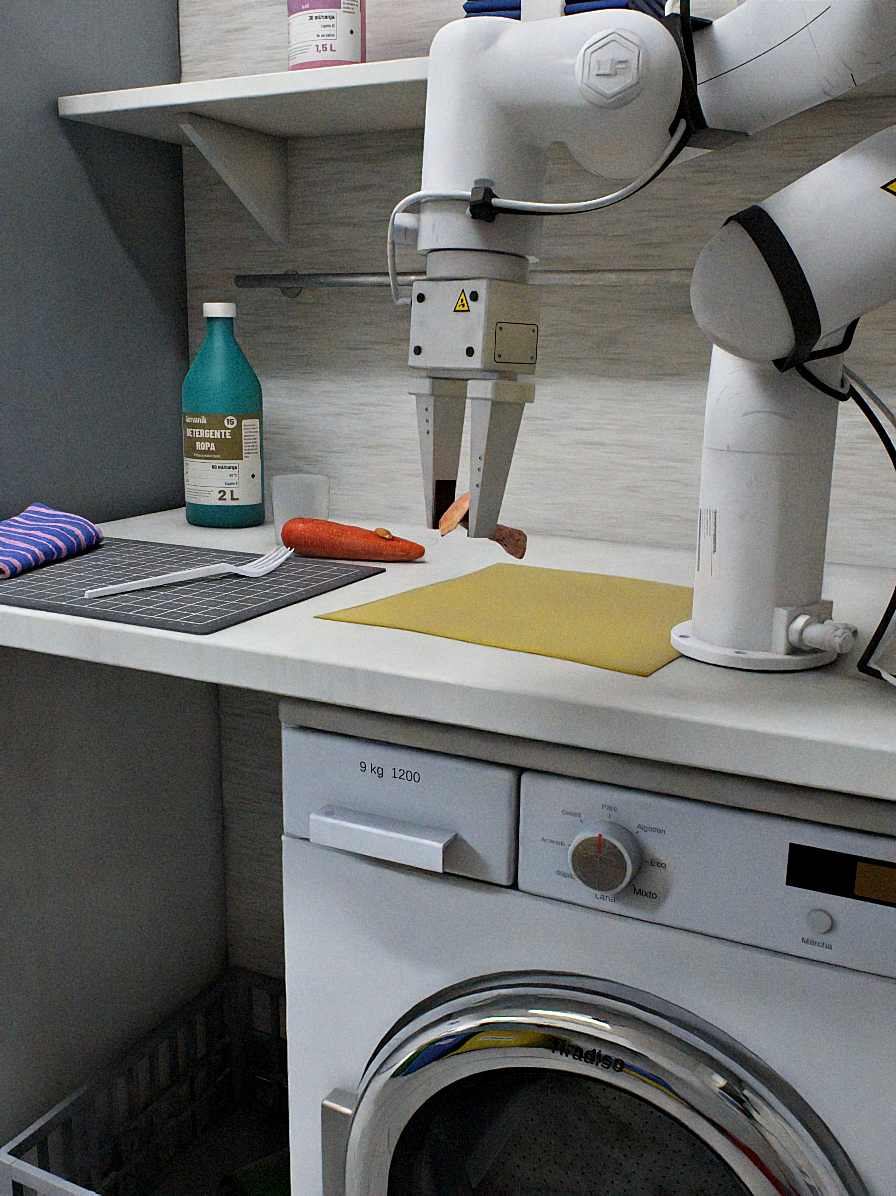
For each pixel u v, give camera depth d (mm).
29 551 1129
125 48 1395
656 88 613
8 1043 1361
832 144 1166
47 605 986
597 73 615
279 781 1654
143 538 1331
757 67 695
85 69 1341
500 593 1064
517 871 884
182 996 1667
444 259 675
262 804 1677
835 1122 800
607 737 754
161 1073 1641
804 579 827
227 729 1678
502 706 784
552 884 859
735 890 795
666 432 1302
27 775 1343
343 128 1357
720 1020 824
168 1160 1568
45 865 1386
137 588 1042
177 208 1515
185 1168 1573
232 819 1709
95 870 1468
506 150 652
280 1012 1744
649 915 829
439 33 659
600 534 1362
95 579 1093
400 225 690
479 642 889
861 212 683
